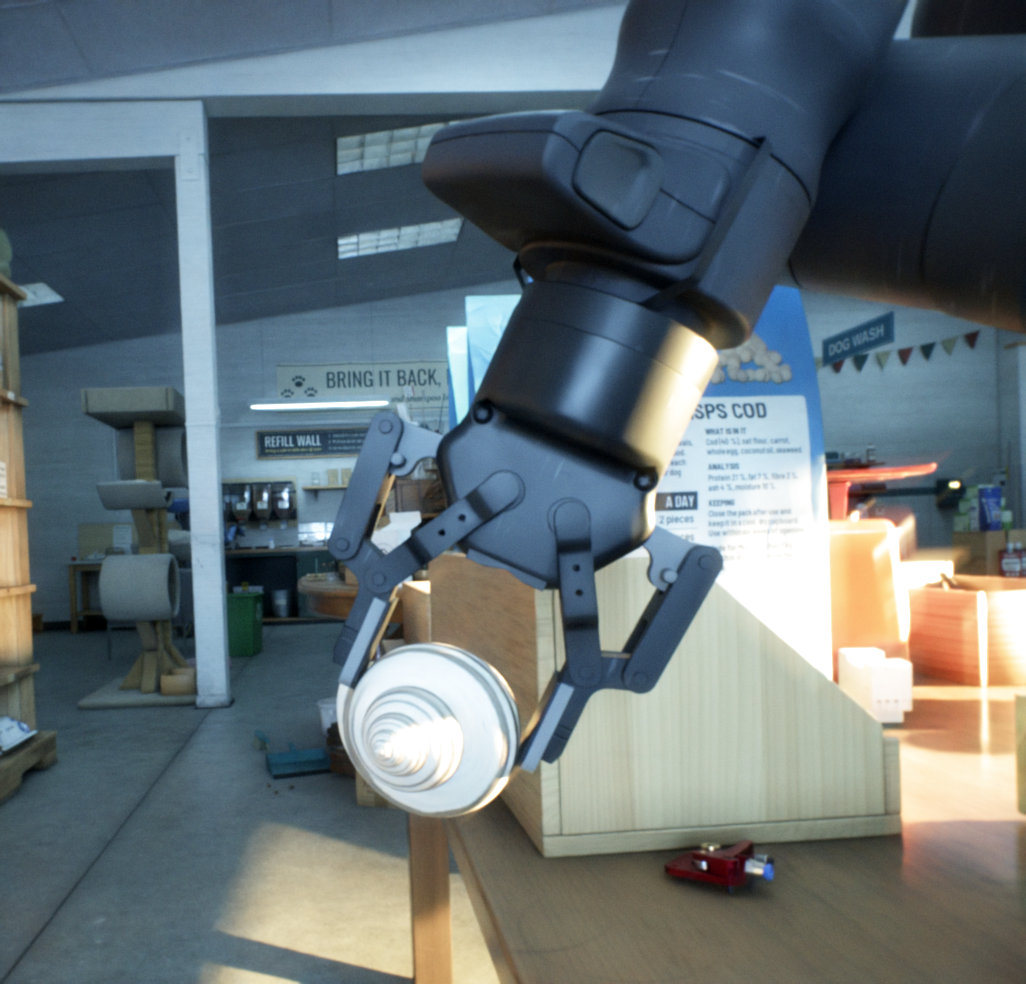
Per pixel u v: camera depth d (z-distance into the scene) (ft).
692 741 1.731
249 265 25.576
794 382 1.857
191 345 15.069
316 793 9.772
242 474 31.588
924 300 1.043
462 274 30.278
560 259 0.939
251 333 31.526
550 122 0.742
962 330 32.760
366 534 1.085
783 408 1.835
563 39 15.157
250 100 15.122
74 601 29.696
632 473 0.965
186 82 14.867
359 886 7.104
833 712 1.751
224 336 31.482
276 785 10.156
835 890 1.515
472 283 31.646
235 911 6.711
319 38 14.690
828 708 1.751
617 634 1.716
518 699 1.882
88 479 31.334
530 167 0.755
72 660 22.447
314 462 31.703
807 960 1.276
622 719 1.719
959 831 1.777
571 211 0.790
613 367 0.880
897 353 32.657
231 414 31.537
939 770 2.211
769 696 1.741
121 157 14.978
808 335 1.890
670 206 0.817
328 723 12.601
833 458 31.966
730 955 1.300
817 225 1.048
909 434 32.726
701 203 0.823
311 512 31.726
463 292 31.861
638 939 1.362
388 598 1.037
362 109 15.587
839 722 1.753
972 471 32.822
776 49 0.828
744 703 1.737
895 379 32.668
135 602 15.255
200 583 15.139
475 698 0.983
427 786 0.984
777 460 1.818
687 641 1.727
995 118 0.887
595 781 1.717
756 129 0.828
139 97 14.880
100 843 8.382
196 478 15.108
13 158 14.874
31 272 23.191
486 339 2.736
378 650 10.568
